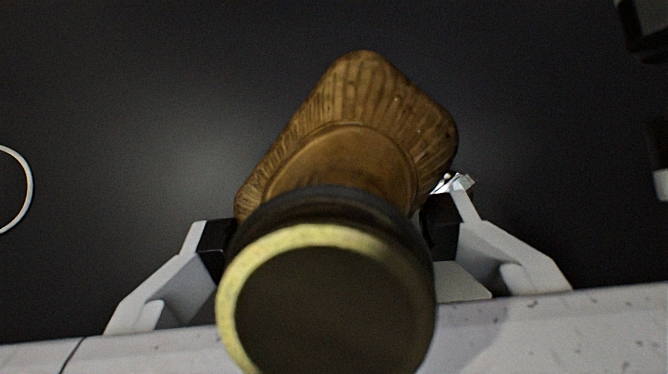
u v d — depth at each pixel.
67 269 0.413
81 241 0.417
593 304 0.067
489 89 0.409
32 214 0.427
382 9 0.436
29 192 0.426
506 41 0.417
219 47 0.444
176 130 0.431
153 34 0.455
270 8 0.448
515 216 0.385
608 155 0.387
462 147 0.401
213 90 0.436
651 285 0.069
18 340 0.404
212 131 0.427
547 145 0.394
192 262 0.106
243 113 0.428
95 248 0.415
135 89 0.444
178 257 0.107
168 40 0.451
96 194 0.425
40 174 0.435
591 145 0.391
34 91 0.454
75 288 0.409
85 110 0.444
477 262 0.101
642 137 0.388
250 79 0.434
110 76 0.450
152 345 0.074
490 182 0.392
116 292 0.404
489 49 0.417
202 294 0.112
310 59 0.432
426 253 0.052
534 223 0.382
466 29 0.423
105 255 0.412
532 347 0.062
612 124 0.392
